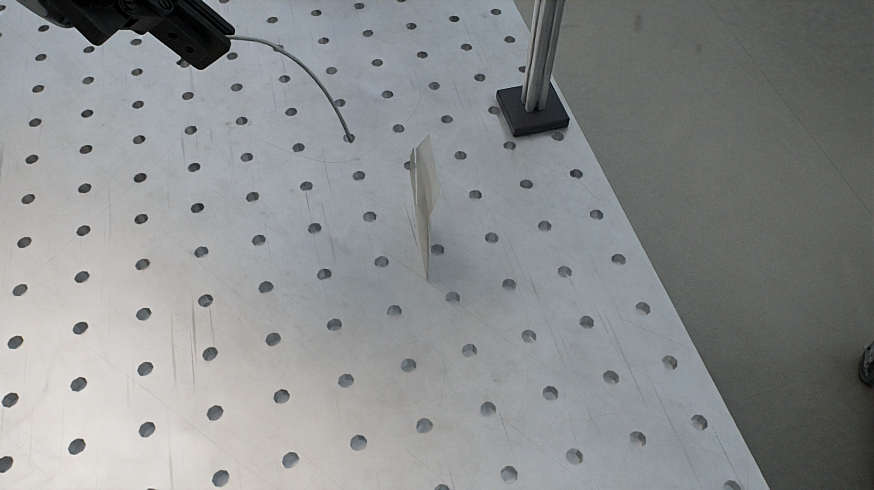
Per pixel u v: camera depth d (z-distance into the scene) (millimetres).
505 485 496
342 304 580
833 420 1298
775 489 1225
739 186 1620
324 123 699
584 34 1930
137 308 577
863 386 1337
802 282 1470
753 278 1476
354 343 560
